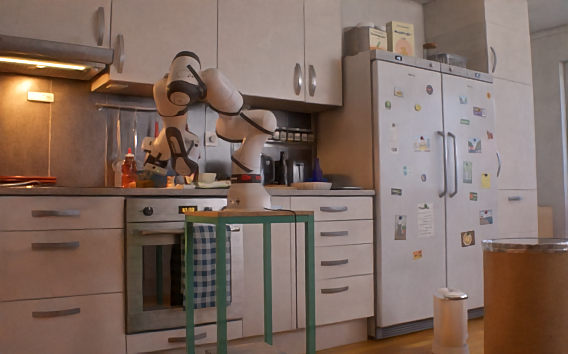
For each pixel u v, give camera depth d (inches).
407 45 147.81
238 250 108.06
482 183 152.05
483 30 161.36
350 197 126.39
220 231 74.69
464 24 167.12
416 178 136.61
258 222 77.36
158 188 101.36
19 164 107.76
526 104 170.67
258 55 126.26
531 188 169.81
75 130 114.57
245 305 109.27
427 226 138.06
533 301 83.19
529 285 83.56
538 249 83.25
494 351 87.53
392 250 130.63
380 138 130.20
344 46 159.52
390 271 129.93
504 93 163.91
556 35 202.75
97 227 93.40
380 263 128.58
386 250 129.50
